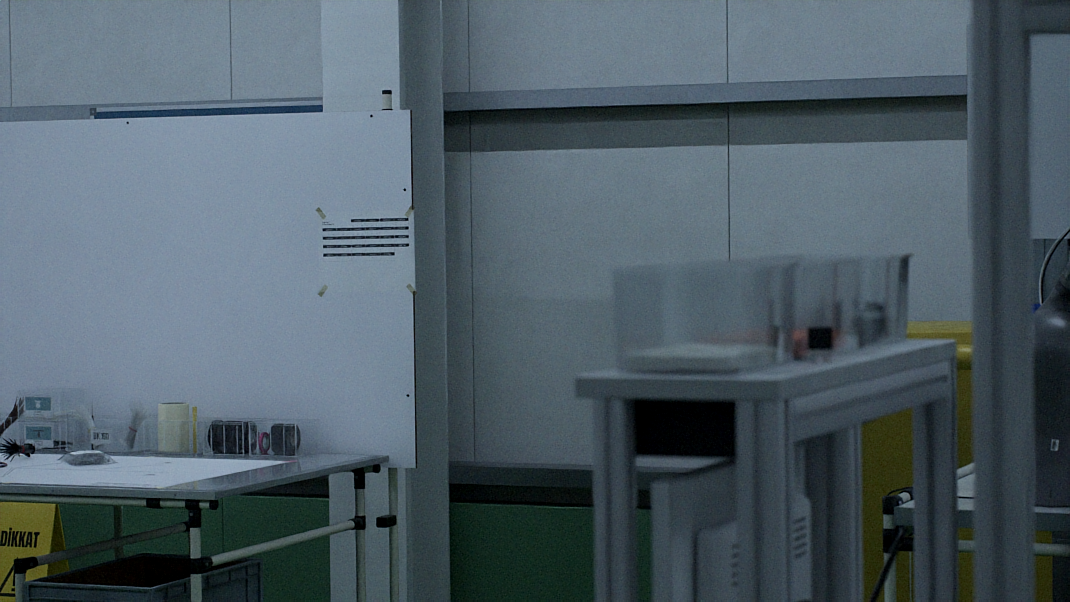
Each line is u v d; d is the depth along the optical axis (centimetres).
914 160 852.5
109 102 974.8
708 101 863.4
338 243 765.5
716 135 879.5
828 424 229.7
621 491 222.4
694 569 229.5
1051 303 585.0
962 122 845.7
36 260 807.8
